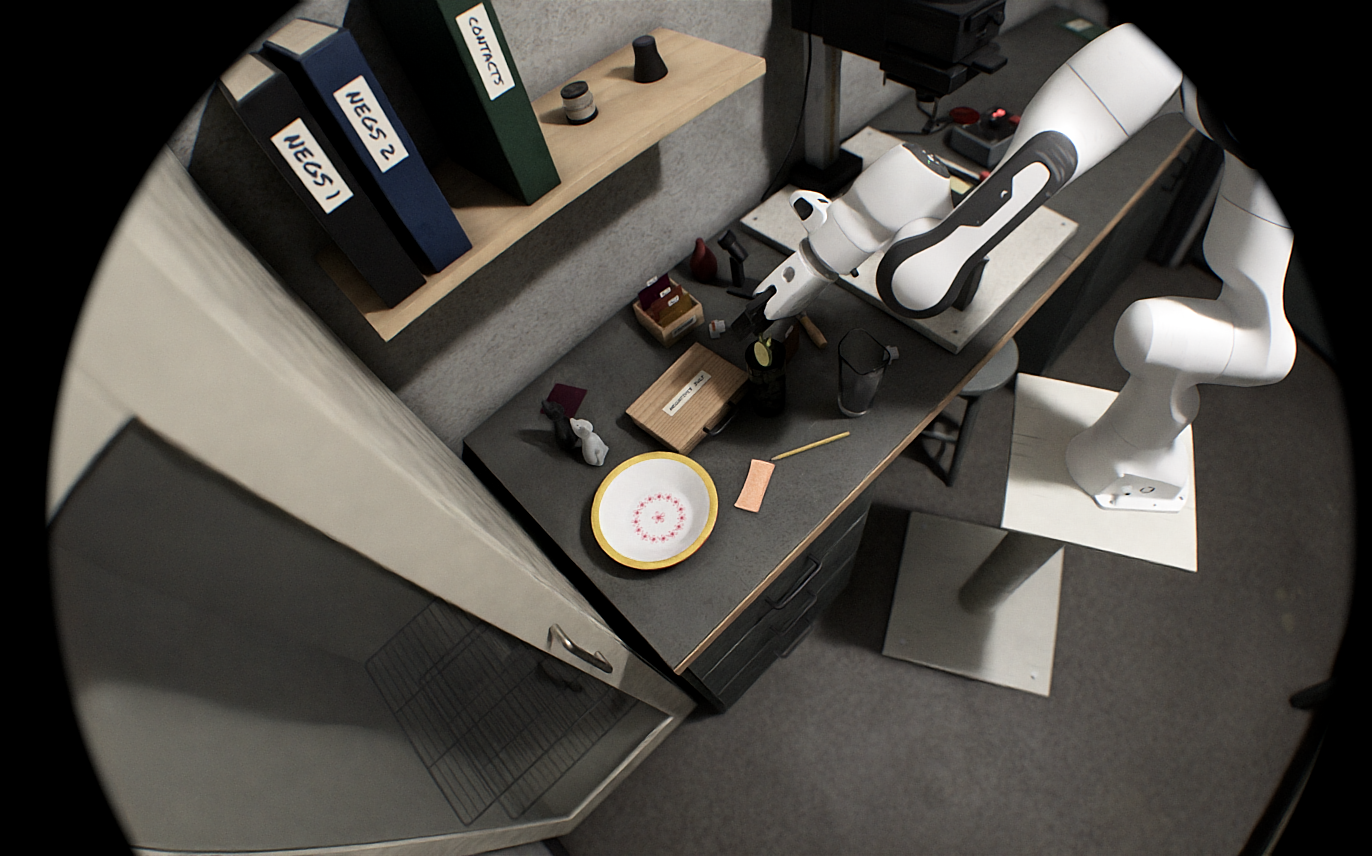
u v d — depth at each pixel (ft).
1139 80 1.540
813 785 5.225
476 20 1.632
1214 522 5.578
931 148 4.263
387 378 3.074
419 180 1.869
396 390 3.164
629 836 5.273
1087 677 5.208
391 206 1.882
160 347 0.779
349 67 1.477
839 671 5.610
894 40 2.714
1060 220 3.664
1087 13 5.389
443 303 3.032
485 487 3.711
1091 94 1.647
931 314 2.229
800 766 5.310
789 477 3.256
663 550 3.142
